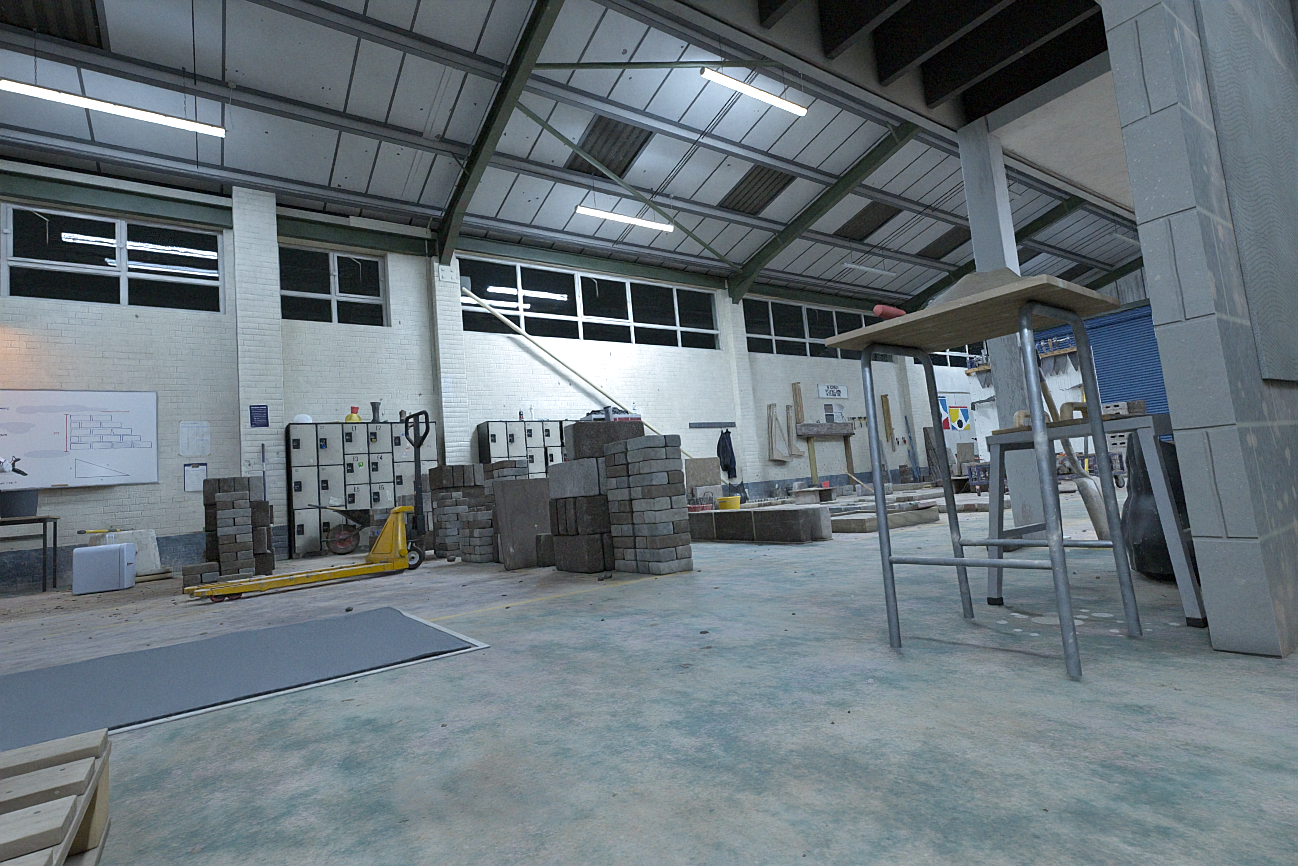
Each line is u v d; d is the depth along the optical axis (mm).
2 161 7140
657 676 1448
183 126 6652
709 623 1956
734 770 940
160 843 892
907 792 834
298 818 922
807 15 2775
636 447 3323
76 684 1934
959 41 3112
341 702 1482
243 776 1099
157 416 7579
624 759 1014
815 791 857
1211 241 1334
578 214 10434
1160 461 1560
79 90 6734
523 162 9053
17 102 6715
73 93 6162
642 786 916
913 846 716
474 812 887
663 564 3174
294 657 2006
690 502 7798
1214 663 1226
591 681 1457
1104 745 922
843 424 14614
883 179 11541
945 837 728
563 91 8038
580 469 3545
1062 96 3053
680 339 12556
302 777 1068
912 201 12433
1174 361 1339
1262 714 986
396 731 1247
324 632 2406
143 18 6224
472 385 9863
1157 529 1978
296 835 873
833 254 13691
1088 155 3907
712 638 1761
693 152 9694
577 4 7074
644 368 11823
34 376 7039
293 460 7955
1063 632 1196
